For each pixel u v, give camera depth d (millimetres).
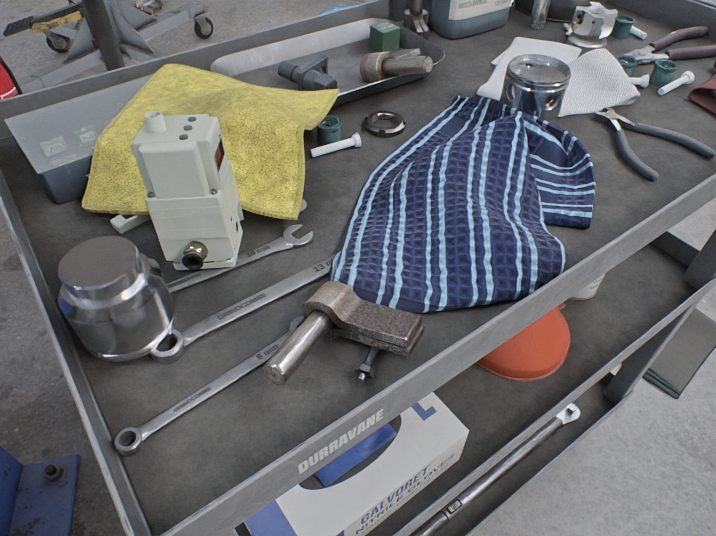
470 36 679
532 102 485
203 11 2468
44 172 417
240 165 423
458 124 527
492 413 664
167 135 330
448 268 368
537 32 690
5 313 1398
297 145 412
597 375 671
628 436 1180
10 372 1275
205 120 345
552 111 495
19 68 2338
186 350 343
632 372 997
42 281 381
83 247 310
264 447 299
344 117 541
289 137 412
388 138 516
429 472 572
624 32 672
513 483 971
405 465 541
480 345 330
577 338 745
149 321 315
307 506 512
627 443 1169
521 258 361
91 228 422
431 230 391
